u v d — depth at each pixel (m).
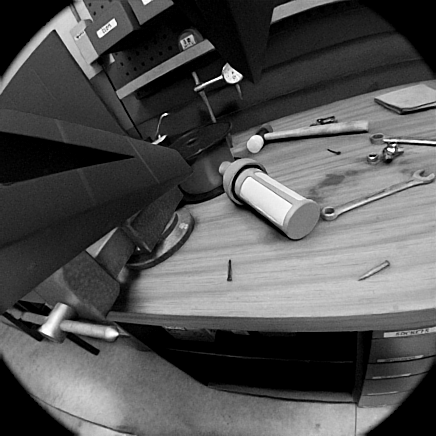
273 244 0.331
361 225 0.291
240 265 0.326
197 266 0.362
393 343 0.317
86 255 0.269
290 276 0.279
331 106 0.653
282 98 0.703
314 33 0.586
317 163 0.447
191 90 0.776
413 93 0.494
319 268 0.271
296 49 0.626
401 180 0.318
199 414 0.940
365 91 0.628
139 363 1.264
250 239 0.359
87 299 0.260
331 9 0.510
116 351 1.392
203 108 0.810
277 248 0.323
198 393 1.017
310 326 0.246
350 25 0.546
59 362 1.490
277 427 0.794
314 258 0.285
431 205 0.263
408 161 0.342
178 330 0.693
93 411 1.109
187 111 0.830
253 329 0.281
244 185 0.373
